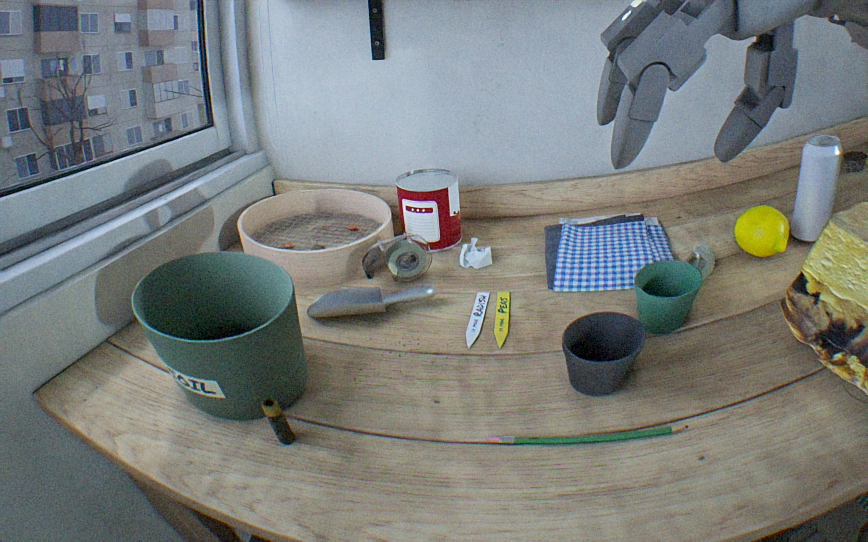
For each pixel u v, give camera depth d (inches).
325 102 31.44
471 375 12.57
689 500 4.53
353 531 4.94
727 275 15.60
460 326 16.16
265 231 26.22
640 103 7.06
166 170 22.54
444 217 24.51
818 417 5.24
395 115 30.70
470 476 7.24
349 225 26.34
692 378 9.67
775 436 5.44
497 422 9.72
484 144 29.80
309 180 31.42
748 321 11.64
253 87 32.30
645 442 7.36
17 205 10.94
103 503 5.25
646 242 20.60
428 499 6.32
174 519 6.50
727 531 3.06
